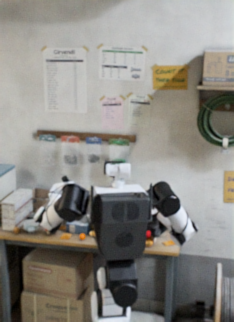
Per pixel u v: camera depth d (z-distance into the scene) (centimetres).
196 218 327.2
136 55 309.0
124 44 308.9
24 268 307.5
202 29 297.4
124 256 217.4
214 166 316.3
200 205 324.4
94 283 354.6
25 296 307.6
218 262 331.6
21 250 360.1
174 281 333.3
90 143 322.6
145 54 307.7
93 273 336.4
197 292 340.0
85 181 336.7
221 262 331.2
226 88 278.2
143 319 317.5
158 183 231.9
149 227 267.5
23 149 340.2
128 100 317.1
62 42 316.6
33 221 288.3
